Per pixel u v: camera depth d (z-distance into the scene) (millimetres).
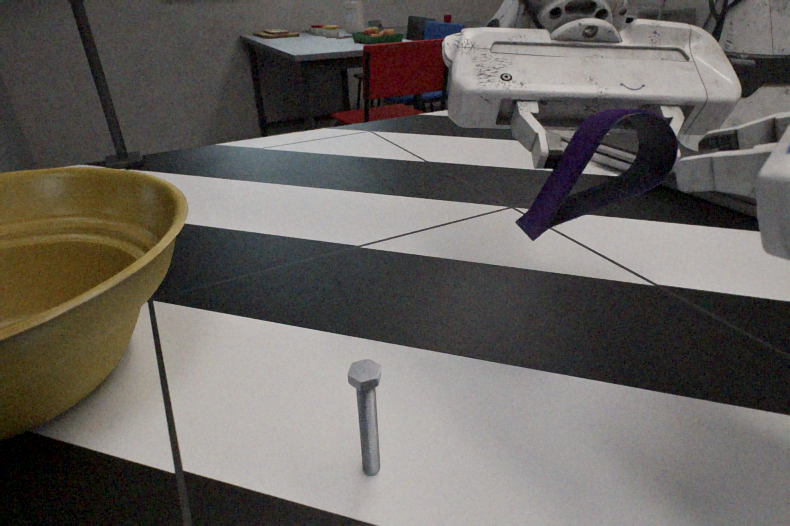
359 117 2467
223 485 327
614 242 612
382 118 2441
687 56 361
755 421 365
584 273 550
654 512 305
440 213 696
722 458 338
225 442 358
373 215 695
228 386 407
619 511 306
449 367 422
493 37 364
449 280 542
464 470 334
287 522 304
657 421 367
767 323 466
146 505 316
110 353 373
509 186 780
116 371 425
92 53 814
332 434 362
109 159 899
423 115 1190
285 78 3534
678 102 340
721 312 482
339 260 585
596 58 355
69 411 386
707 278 536
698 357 427
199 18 3135
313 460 343
